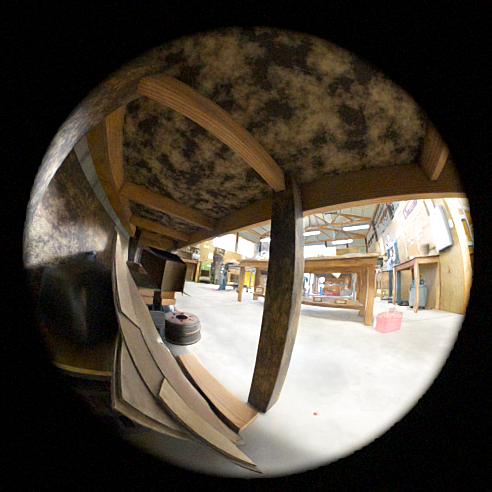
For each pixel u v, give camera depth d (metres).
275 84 0.096
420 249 0.699
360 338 0.595
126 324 0.090
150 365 0.088
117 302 0.089
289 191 0.354
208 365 0.426
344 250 1.679
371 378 0.177
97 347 0.069
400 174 0.138
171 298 0.567
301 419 0.125
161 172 0.387
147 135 0.197
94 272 0.117
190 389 0.170
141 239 1.641
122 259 0.170
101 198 0.355
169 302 0.546
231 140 0.213
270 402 0.194
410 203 0.927
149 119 0.144
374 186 0.218
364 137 0.142
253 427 0.115
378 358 0.280
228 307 1.714
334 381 0.270
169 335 0.534
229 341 0.726
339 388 0.216
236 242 6.942
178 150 0.293
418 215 0.748
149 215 0.822
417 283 0.619
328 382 0.277
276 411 0.179
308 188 0.400
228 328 0.958
